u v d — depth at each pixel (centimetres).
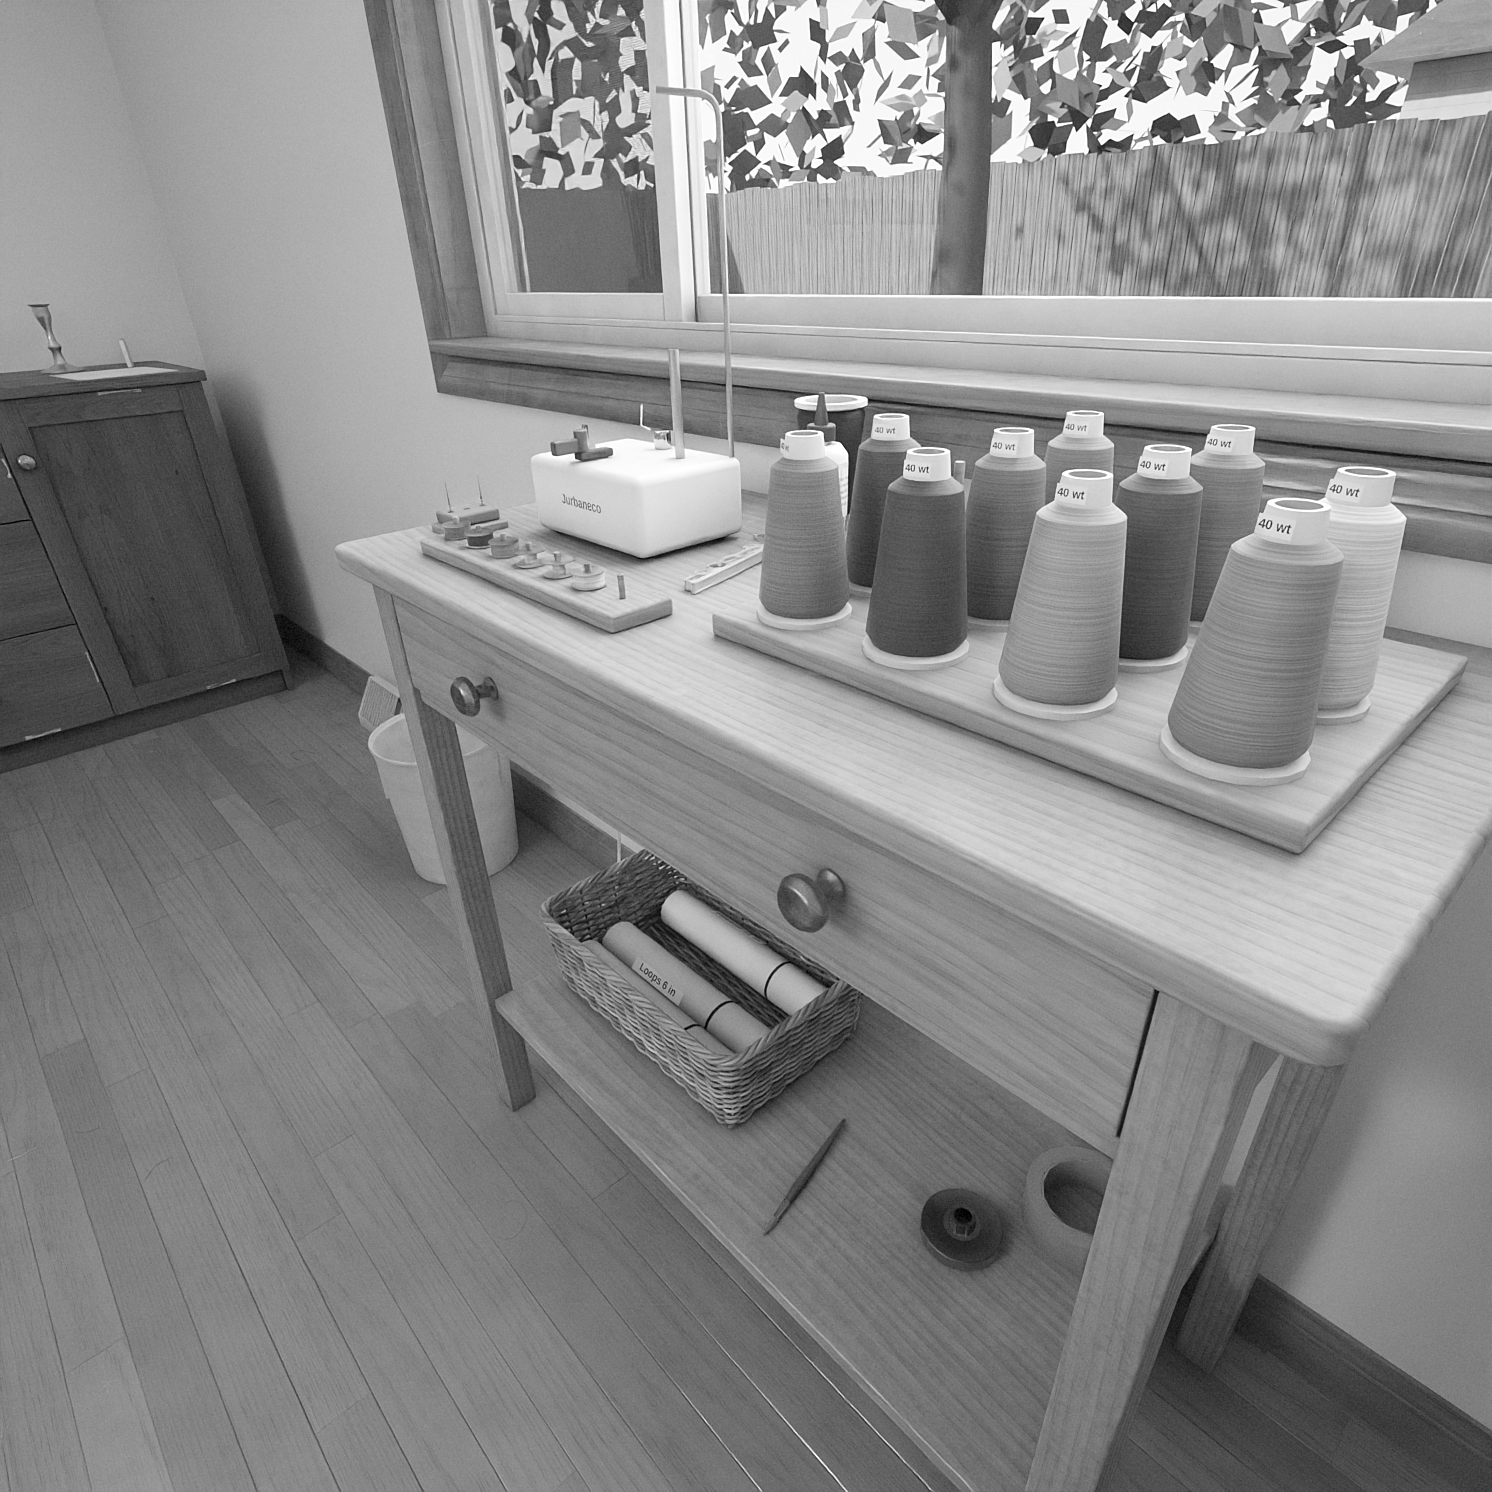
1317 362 64.3
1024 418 75.1
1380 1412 84.7
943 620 50.8
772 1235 83.2
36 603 198.6
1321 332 66.0
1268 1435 85.5
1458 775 43.1
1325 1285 85.3
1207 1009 32.6
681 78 99.6
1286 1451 84.4
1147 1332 44.2
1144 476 47.7
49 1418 89.8
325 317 172.7
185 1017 137.9
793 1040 93.2
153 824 186.8
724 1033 98.3
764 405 96.0
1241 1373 90.3
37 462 190.4
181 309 232.6
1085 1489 53.1
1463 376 58.8
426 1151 115.7
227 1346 95.4
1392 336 63.1
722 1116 92.5
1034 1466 56.3
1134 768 41.9
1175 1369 90.8
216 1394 91.3
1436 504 56.6
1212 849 38.4
